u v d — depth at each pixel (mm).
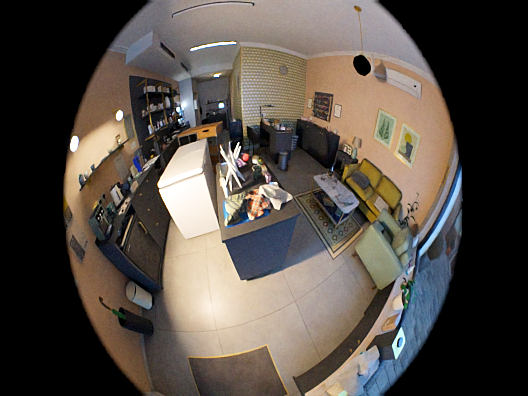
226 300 1025
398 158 1097
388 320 300
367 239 995
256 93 2805
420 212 681
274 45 1942
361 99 1515
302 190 2293
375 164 1698
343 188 1646
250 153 3480
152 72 1010
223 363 543
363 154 1958
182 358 445
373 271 874
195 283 1099
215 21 720
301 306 983
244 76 2405
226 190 838
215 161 2582
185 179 1063
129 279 611
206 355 567
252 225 718
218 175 1103
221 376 429
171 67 1401
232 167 886
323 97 2543
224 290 1099
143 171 1131
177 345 534
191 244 1450
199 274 1184
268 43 1844
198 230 1479
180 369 331
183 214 1248
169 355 397
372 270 890
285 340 750
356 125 1913
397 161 1135
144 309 633
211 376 401
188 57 1681
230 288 1122
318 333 748
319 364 458
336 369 274
